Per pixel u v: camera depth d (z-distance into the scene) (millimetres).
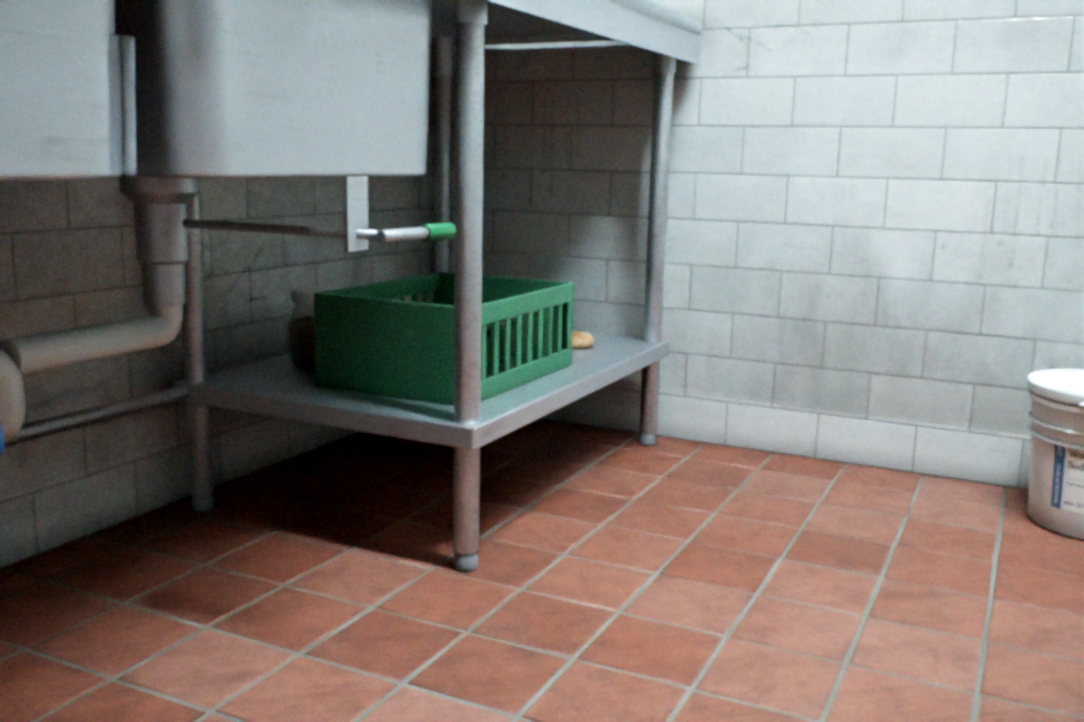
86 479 1659
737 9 2115
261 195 1958
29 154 846
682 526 1776
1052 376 1842
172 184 1308
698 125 2192
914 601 1489
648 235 2188
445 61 2332
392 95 1295
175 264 1349
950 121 1972
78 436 1636
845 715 1178
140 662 1266
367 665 1268
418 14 1323
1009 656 1327
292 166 1142
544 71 2329
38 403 1563
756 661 1300
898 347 2086
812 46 2062
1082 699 1224
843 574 1583
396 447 2218
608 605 1454
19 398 1168
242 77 1054
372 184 2277
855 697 1218
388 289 1891
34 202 1520
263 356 2013
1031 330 1971
